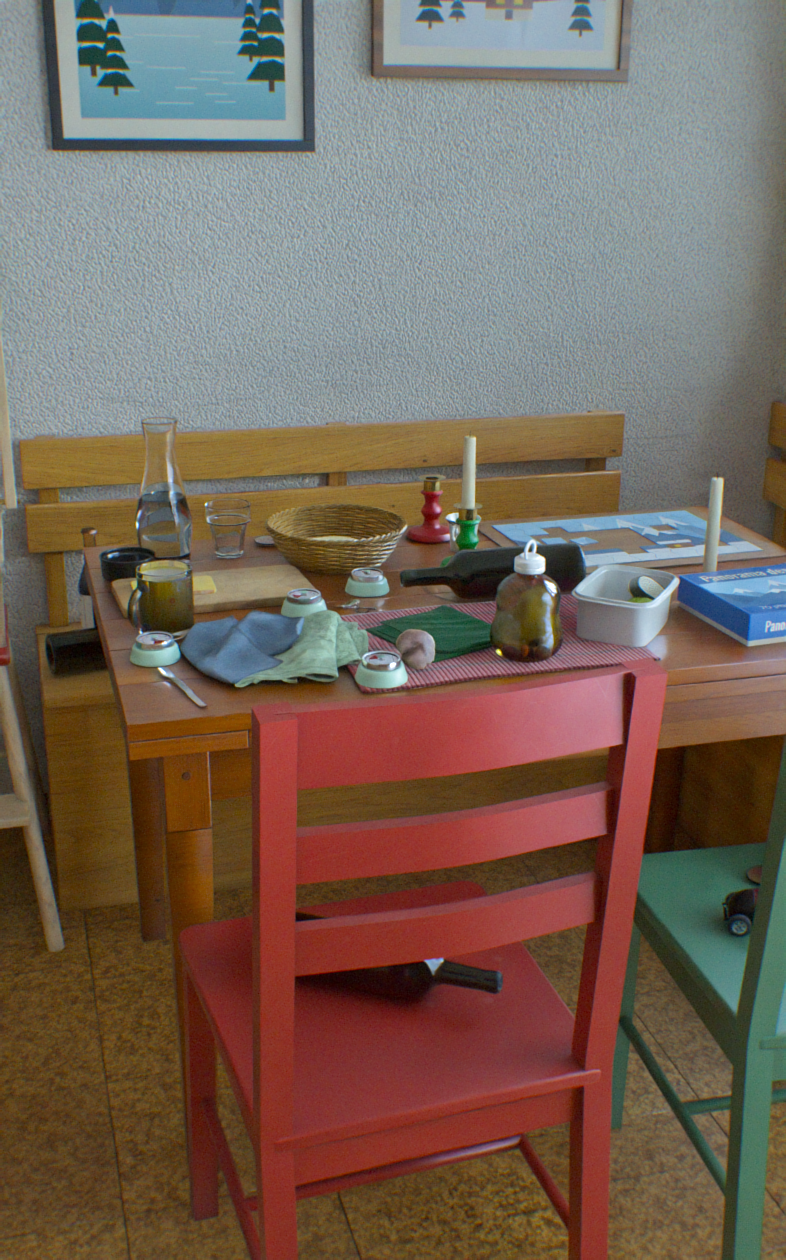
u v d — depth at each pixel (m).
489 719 1.286
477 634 1.997
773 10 2.897
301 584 2.179
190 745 1.731
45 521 2.787
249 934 1.798
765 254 3.076
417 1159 1.760
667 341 3.082
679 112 2.915
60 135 2.587
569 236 2.940
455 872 2.862
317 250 2.805
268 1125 1.424
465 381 2.984
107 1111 2.155
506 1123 1.543
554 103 2.837
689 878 1.944
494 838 1.352
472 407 3.008
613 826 1.410
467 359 2.969
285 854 1.284
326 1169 1.481
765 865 1.531
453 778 2.843
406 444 2.942
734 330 3.118
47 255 2.668
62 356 2.738
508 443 3.005
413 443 2.945
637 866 1.436
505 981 1.704
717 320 3.098
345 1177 1.730
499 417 2.988
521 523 2.568
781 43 2.925
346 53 2.694
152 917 2.593
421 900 1.882
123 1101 2.178
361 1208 1.965
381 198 2.805
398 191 2.810
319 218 2.785
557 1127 2.129
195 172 2.691
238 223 2.745
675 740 2.008
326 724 1.246
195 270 2.753
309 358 2.874
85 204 2.656
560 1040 1.594
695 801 2.983
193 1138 1.887
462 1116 1.519
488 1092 1.508
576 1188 1.600
